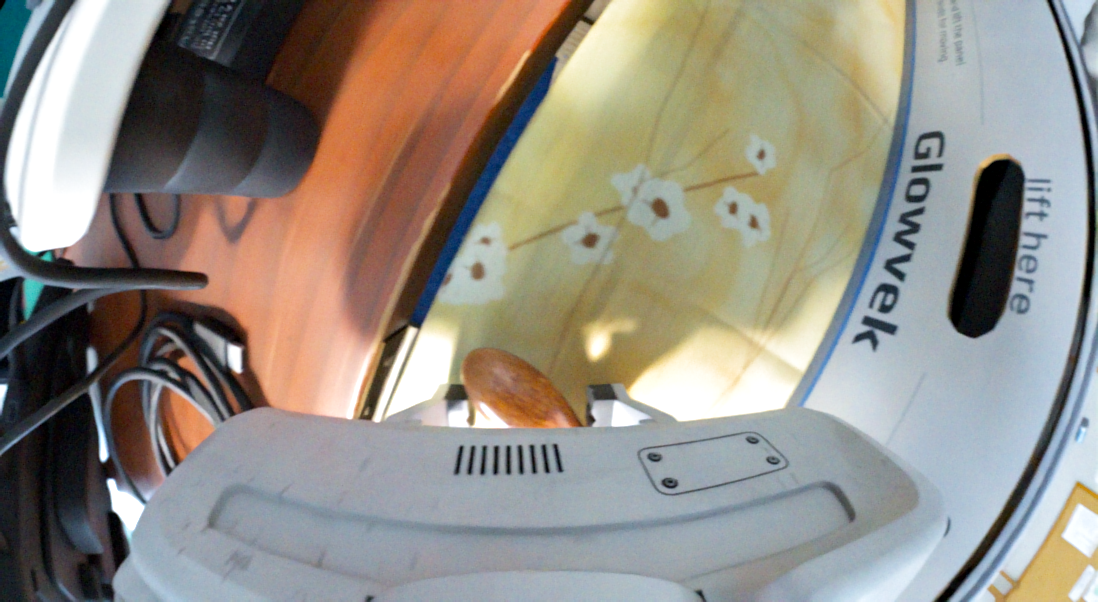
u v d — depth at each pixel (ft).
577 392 0.498
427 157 0.398
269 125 0.281
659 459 0.257
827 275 0.479
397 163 0.397
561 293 0.463
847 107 0.418
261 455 0.211
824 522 0.172
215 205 0.387
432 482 0.223
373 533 0.176
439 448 0.264
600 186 0.435
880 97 0.411
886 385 0.338
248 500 0.169
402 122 0.386
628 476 0.239
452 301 0.456
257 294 0.421
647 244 0.458
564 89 0.405
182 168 0.190
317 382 0.453
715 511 0.201
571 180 0.431
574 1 0.376
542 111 0.412
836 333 0.470
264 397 0.456
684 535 0.188
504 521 0.194
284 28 0.315
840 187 0.448
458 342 0.467
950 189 0.287
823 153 0.436
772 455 0.248
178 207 0.353
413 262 0.431
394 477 0.223
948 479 0.192
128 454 0.493
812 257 0.471
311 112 0.366
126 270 0.182
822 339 0.497
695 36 0.392
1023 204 0.166
